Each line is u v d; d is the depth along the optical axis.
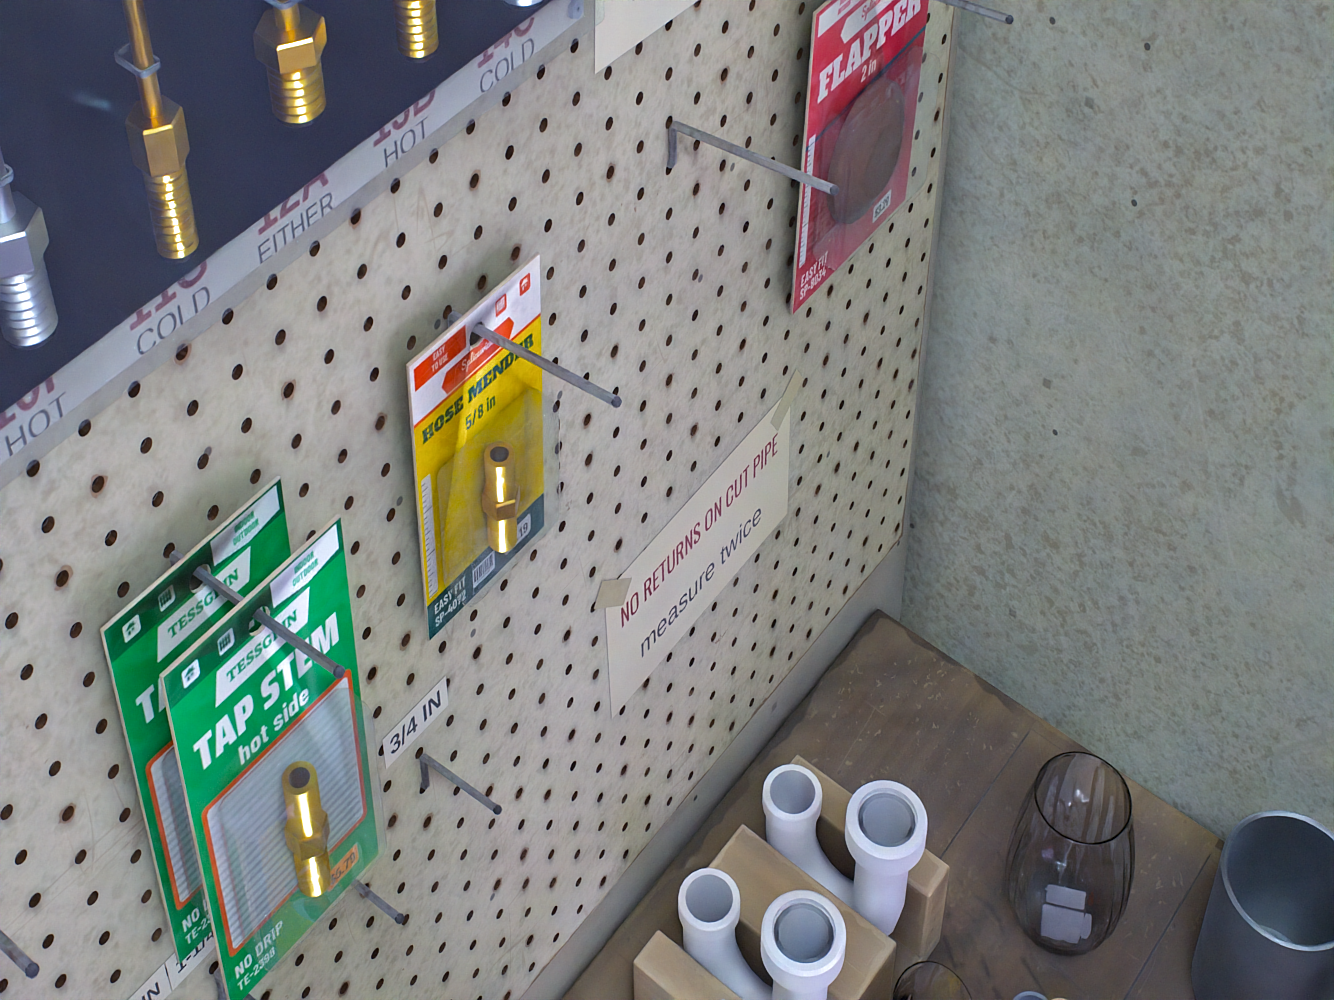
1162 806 1.451
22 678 0.757
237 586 0.814
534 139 0.909
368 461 0.893
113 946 0.867
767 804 1.315
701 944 1.265
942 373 1.479
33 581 0.741
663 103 0.992
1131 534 1.421
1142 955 1.365
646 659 1.216
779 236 1.156
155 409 0.762
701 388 1.144
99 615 0.779
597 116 0.946
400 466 0.916
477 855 1.125
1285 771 1.426
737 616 1.311
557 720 1.147
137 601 0.763
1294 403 1.266
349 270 0.830
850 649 1.553
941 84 1.269
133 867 0.858
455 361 0.886
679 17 0.975
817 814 1.317
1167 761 1.508
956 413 1.489
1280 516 1.318
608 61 0.935
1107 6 1.222
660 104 0.990
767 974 1.301
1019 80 1.297
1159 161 1.250
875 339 1.334
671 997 1.257
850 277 1.262
